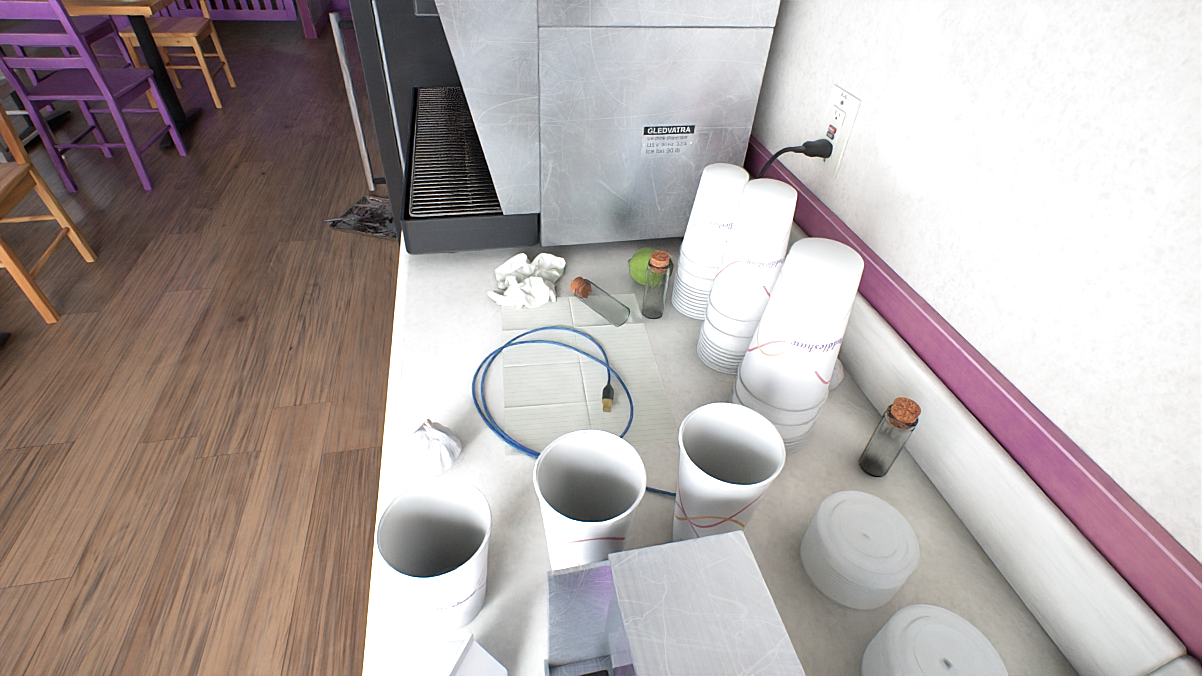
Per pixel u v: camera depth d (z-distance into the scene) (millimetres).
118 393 1882
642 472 462
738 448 543
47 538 1496
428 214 904
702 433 537
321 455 1738
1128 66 461
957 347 634
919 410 610
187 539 1514
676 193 960
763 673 342
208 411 1845
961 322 648
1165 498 465
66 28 2430
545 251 998
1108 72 476
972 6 594
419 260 958
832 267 548
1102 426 508
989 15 577
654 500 629
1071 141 510
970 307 634
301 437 1785
